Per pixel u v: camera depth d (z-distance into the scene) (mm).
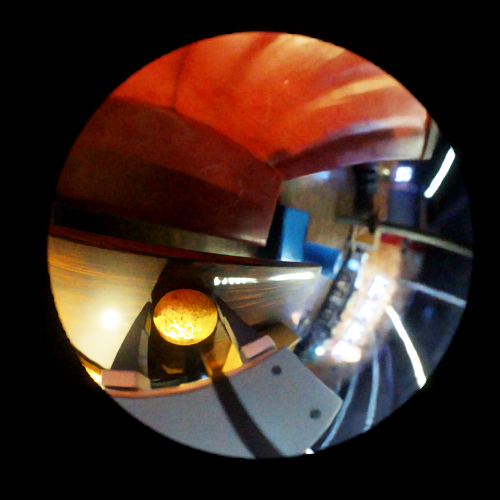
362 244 4710
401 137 88
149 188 220
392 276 4431
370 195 4527
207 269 113
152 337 72
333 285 5215
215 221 387
